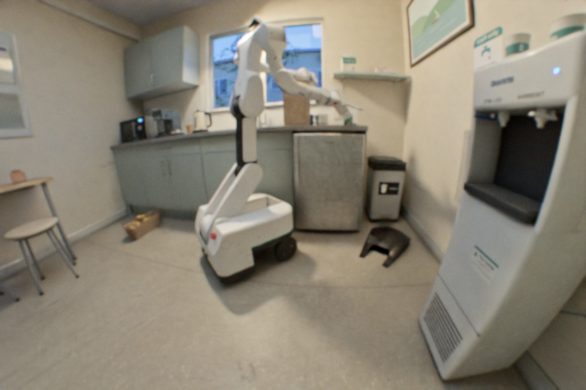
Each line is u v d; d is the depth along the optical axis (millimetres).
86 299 752
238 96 1125
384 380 522
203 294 974
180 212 1926
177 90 1995
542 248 264
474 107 456
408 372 533
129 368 491
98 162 1577
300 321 836
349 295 988
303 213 1632
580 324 274
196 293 975
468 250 490
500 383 393
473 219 481
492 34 579
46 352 430
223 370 573
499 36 545
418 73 1421
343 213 1591
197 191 1742
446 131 1126
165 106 2090
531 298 306
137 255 1253
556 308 308
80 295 766
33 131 911
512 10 447
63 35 970
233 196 1112
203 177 1690
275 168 1585
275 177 1608
